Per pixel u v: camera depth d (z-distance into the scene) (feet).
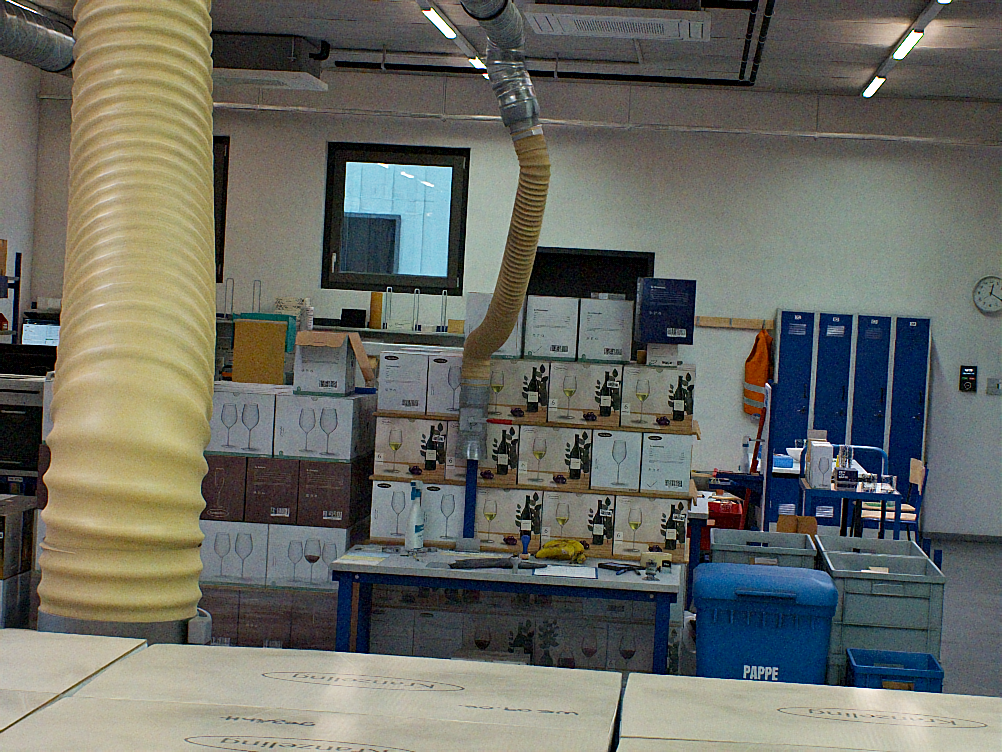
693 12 38.075
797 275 61.360
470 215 62.030
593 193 61.740
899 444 59.614
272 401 28.131
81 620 4.880
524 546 27.409
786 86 59.471
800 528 35.784
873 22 45.313
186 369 5.028
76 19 5.936
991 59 50.650
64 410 4.980
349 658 4.539
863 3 42.592
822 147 61.205
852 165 61.155
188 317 5.161
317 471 28.111
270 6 48.216
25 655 4.364
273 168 62.431
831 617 25.026
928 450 61.215
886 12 43.693
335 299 62.399
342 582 26.074
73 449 4.917
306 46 54.058
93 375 4.957
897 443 59.618
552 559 27.531
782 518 35.798
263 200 62.480
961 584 51.316
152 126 5.601
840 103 61.132
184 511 4.957
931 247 61.049
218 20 51.387
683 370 27.698
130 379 4.937
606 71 58.126
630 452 27.759
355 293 62.349
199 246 5.427
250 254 62.554
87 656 4.395
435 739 3.771
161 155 5.565
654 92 61.526
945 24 45.014
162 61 5.723
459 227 62.450
